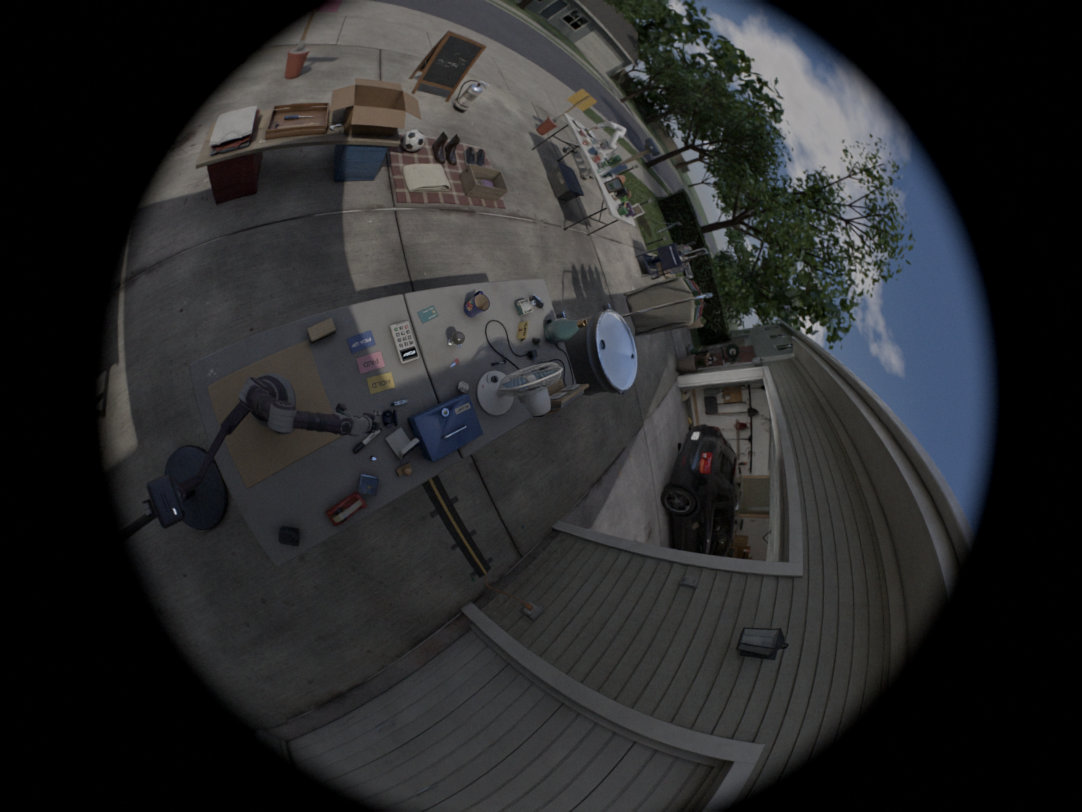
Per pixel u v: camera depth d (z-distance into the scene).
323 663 0.709
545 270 2.669
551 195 2.899
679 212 7.479
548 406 1.020
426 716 0.761
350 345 0.753
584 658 1.054
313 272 1.094
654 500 4.423
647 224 5.985
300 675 0.530
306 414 0.385
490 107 2.153
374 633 1.075
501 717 0.804
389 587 1.265
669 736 0.416
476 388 1.142
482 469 1.947
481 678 1.124
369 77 0.929
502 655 1.287
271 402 0.334
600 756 0.465
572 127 2.191
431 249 1.719
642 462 4.052
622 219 2.688
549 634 1.293
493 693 0.996
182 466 0.409
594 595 1.528
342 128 0.738
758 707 0.351
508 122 2.391
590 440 3.005
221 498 0.585
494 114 2.206
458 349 1.088
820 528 1.090
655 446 4.514
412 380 0.930
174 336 0.400
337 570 1.049
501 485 2.060
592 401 3.092
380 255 1.427
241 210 0.607
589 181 3.802
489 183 2.064
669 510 4.590
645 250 5.366
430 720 0.733
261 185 0.661
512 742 0.616
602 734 0.611
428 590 1.460
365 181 1.256
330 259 1.169
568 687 0.862
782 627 0.693
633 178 6.056
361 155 0.989
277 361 0.556
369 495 0.760
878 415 1.092
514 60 2.603
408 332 0.901
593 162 2.388
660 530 4.692
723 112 5.062
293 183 0.846
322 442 0.662
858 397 1.480
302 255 1.022
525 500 2.228
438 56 0.994
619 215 2.626
